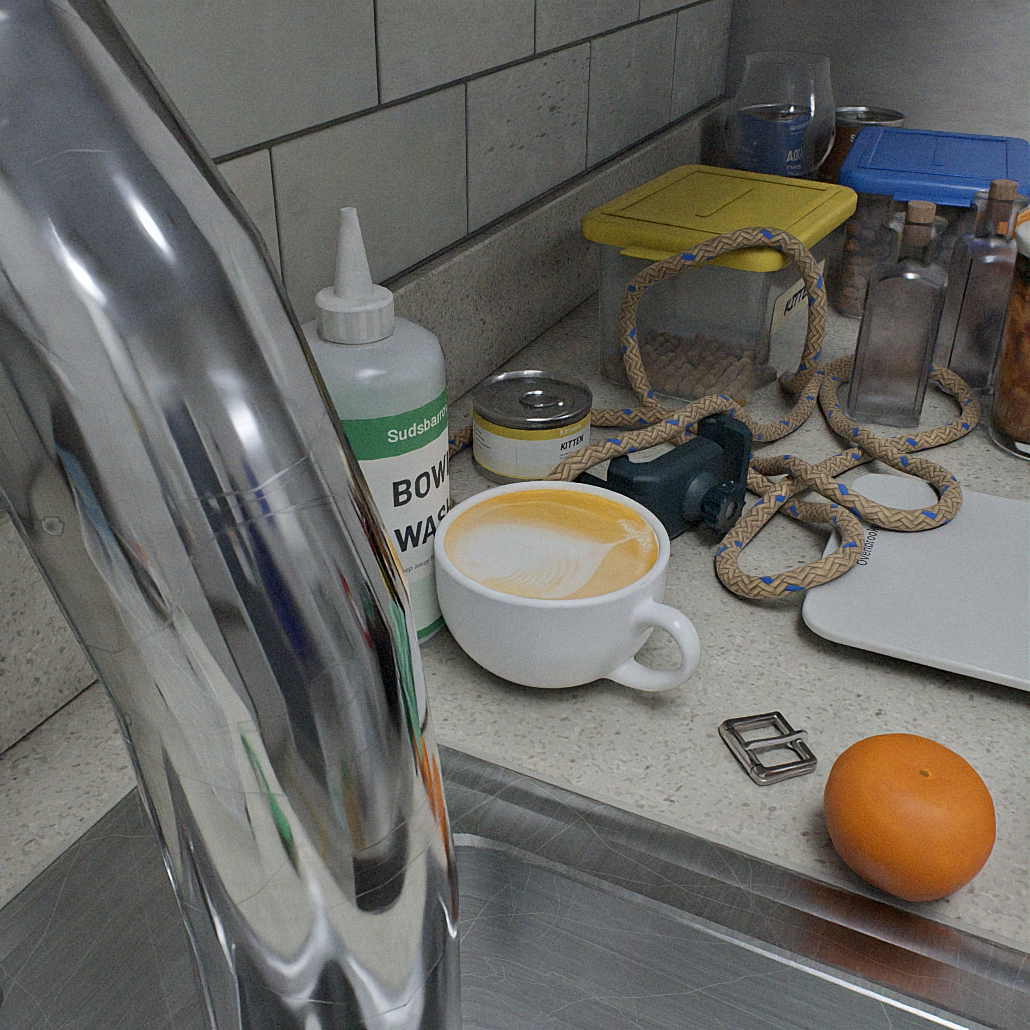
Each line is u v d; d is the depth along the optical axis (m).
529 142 0.807
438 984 0.093
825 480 0.609
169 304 0.066
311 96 0.571
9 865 0.422
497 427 0.658
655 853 0.427
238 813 0.077
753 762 0.465
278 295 0.074
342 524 0.076
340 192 0.613
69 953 0.386
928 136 0.960
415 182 0.680
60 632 0.485
